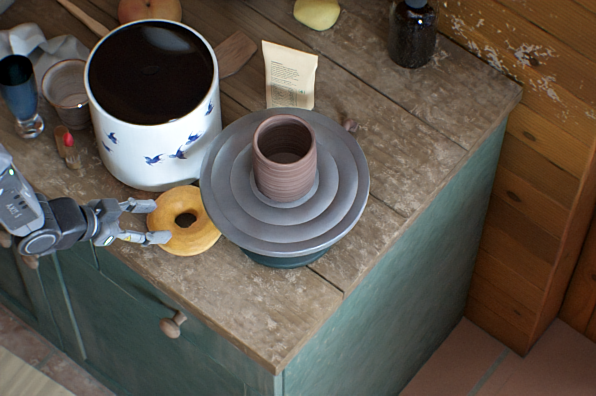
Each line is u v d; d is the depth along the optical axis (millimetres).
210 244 2014
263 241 1915
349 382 2405
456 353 2832
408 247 2210
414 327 2563
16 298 2726
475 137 2124
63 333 2646
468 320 2866
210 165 1970
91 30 2202
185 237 2004
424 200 2074
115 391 2697
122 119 1933
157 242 1975
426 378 2807
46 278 2456
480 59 2200
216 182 1957
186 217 2061
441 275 2500
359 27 2218
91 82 1961
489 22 2116
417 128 2132
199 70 1970
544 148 2255
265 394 2115
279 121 1906
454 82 2170
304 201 1943
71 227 1852
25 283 2574
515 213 2454
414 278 2354
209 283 2012
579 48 2017
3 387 2040
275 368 1953
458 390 2795
